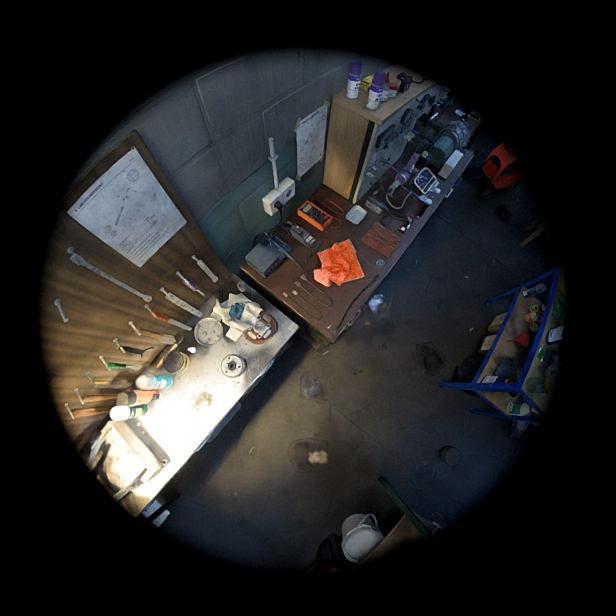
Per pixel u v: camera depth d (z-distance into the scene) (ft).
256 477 5.579
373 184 4.254
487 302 6.738
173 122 1.618
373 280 3.931
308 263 4.053
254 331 3.637
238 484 5.523
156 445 3.274
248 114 2.133
